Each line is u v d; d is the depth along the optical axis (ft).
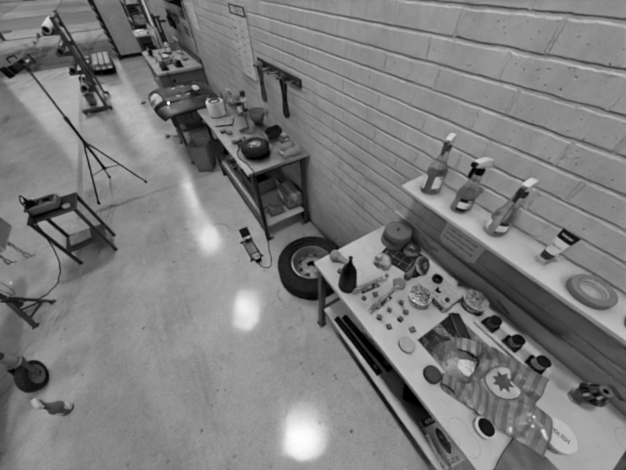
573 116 2.374
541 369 3.255
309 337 6.687
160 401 5.835
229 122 8.722
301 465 5.019
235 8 7.408
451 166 3.661
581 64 2.197
